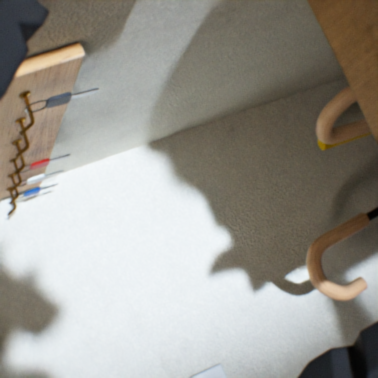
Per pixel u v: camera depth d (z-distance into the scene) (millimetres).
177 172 1149
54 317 1033
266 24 783
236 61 885
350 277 1194
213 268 1126
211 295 1114
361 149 1265
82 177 1100
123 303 1070
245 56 879
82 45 619
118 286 1074
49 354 1017
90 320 1048
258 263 1150
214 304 1111
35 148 823
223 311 1113
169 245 1114
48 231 1063
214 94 1009
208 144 1177
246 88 1054
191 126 1158
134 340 1060
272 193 1189
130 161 1130
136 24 625
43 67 588
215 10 673
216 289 1119
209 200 1153
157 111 968
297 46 933
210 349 1091
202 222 1140
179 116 1052
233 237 1149
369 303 1192
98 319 1052
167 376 1060
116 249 1088
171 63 782
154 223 1116
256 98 1154
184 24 676
